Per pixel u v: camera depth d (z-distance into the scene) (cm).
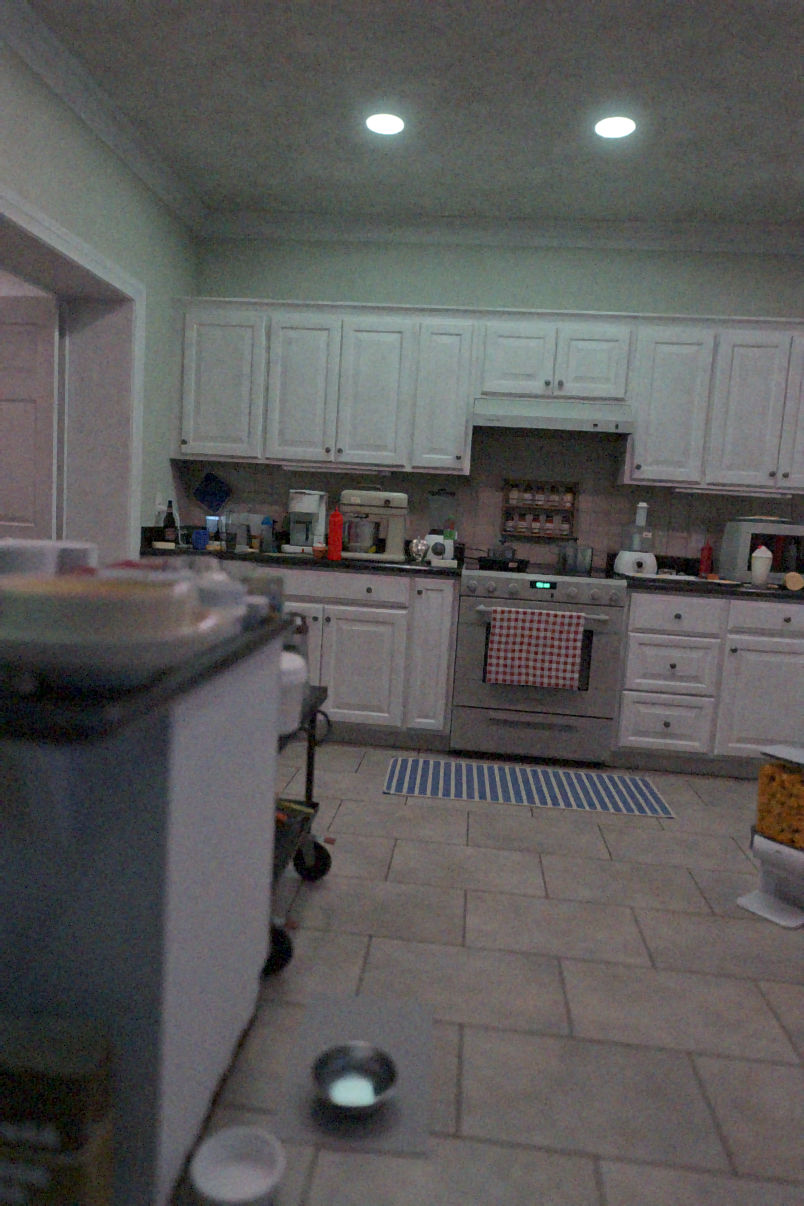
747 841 298.1
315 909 227.2
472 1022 180.5
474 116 305.7
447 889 244.5
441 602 373.7
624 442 396.1
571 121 304.9
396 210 404.6
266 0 243.6
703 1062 171.7
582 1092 160.3
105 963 118.3
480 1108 154.2
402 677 379.5
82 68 287.2
